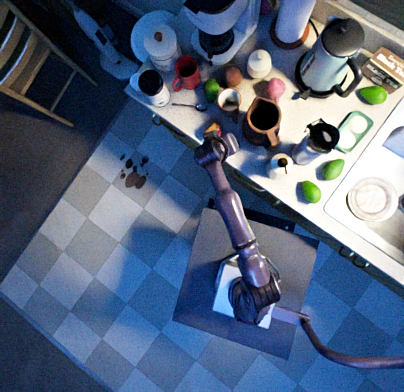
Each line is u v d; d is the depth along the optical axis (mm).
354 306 1774
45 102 2100
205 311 1143
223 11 758
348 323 1771
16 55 1652
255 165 996
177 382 1860
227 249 1150
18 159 2093
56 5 1893
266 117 970
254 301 527
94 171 2022
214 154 561
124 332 1920
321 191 966
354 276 1786
